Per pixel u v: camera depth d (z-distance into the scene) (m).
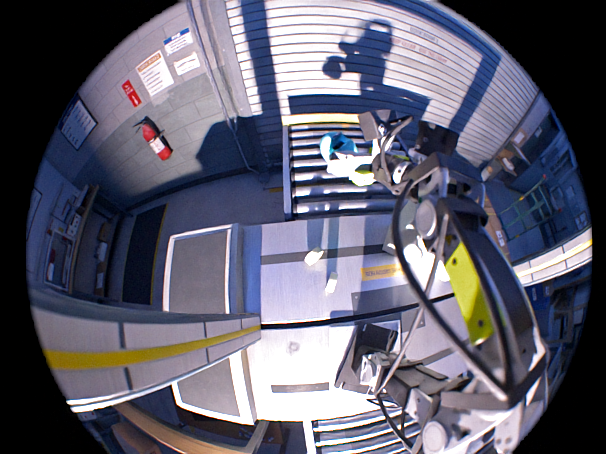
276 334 0.456
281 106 1.006
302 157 0.686
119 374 0.052
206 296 0.440
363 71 0.714
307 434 0.350
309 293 0.491
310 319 0.468
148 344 0.098
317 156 0.687
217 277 0.457
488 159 1.267
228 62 0.546
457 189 0.172
